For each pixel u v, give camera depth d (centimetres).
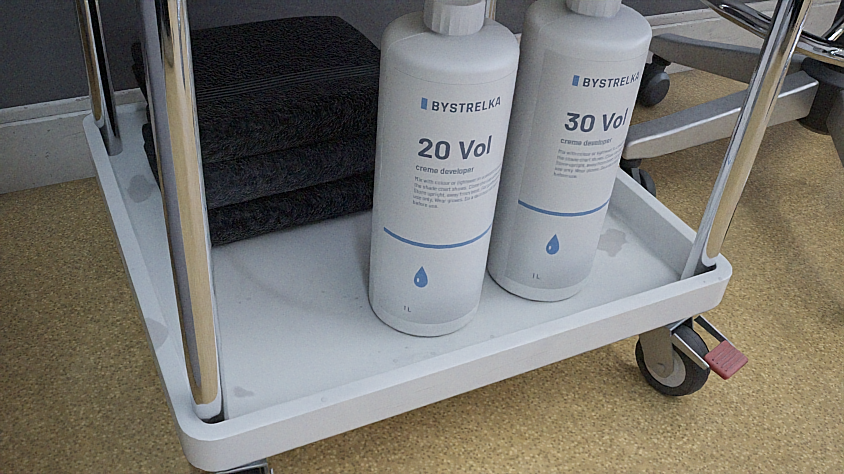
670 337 63.8
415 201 50.7
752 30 72.3
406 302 55.8
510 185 57.5
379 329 58.1
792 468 62.9
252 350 55.6
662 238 67.5
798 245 86.4
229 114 57.2
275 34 67.7
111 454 59.4
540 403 66.4
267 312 58.6
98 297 72.3
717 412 66.9
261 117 57.7
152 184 70.0
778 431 65.8
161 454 59.7
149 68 33.7
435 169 49.0
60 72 80.0
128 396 63.8
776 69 51.7
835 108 84.5
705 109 85.1
